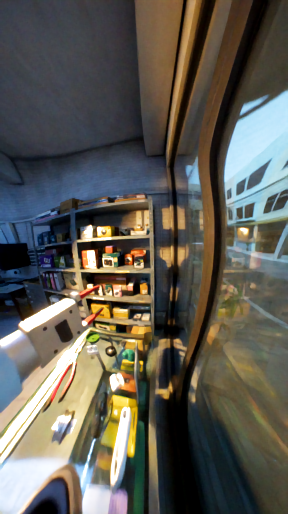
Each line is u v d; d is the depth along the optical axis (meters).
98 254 1.397
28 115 1.114
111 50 0.826
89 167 1.418
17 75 0.962
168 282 1.705
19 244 1.802
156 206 1.475
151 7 0.608
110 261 1.388
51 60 0.880
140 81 0.710
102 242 1.694
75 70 0.884
